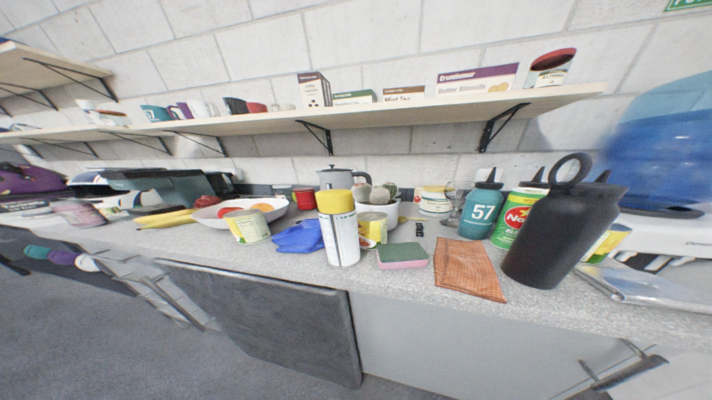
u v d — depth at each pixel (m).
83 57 0.793
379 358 0.514
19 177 1.008
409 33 0.510
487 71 0.409
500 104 0.401
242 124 0.584
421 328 0.372
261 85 0.681
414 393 0.641
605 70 0.462
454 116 0.507
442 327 0.351
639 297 0.218
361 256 0.344
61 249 0.687
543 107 0.428
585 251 0.209
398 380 0.577
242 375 0.701
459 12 0.467
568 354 0.306
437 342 0.387
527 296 0.239
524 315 0.227
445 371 0.457
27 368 0.733
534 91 0.352
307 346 0.493
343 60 0.580
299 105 0.687
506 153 0.614
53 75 0.797
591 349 0.285
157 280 0.558
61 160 1.278
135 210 0.601
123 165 1.138
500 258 0.332
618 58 0.447
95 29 0.713
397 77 0.571
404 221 0.519
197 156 0.951
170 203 0.699
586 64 0.464
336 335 0.404
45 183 1.083
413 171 0.722
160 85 0.779
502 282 0.267
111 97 0.865
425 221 0.536
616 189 0.172
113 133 0.816
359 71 0.585
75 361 0.757
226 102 0.582
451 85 0.440
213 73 0.698
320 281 0.297
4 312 1.012
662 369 0.514
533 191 0.313
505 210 0.344
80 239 0.457
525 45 0.471
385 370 0.555
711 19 0.389
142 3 0.626
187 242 0.413
